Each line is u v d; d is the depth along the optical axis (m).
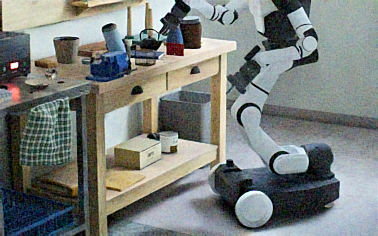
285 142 6.428
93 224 4.394
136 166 4.965
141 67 4.643
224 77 5.455
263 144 4.981
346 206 5.105
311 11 6.929
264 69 4.913
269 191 4.869
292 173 5.186
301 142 6.430
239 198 4.768
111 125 5.477
